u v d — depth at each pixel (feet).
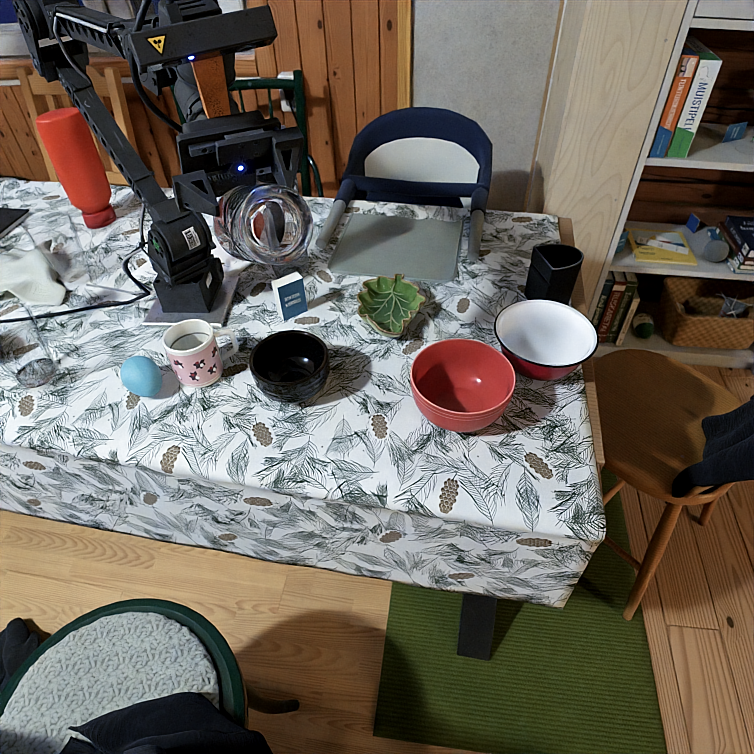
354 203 4.059
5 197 4.382
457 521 2.279
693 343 5.983
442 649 4.078
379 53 5.437
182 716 2.379
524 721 3.713
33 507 3.210
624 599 4.300
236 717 2.510
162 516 2.889
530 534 2.247
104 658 2.653
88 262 3.622
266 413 2.616
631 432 3.674
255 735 2.437
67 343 3.025
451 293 3.258
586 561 2.327
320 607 4.347
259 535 2.802
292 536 2.739
